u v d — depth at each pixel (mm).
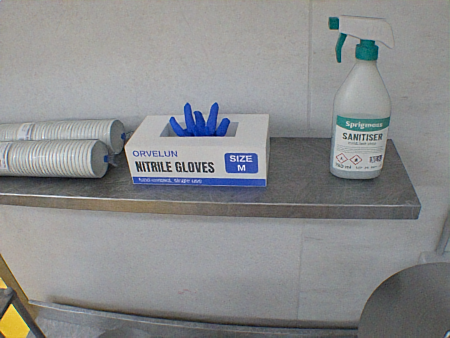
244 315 1105
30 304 1143
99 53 698
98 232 982
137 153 606
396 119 698
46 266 1113
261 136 599
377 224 847
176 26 653
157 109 753
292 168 651
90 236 996
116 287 1113
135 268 1045
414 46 614
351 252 906
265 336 1038
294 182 615
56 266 1103
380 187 587
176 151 595
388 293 530
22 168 648
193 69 697
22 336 2012
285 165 661
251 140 590
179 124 667
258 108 725
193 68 695
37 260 1103
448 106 665
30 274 1157
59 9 654
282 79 686
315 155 683
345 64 653
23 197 640
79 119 789
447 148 715
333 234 880
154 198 603
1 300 700
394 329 474
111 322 1112
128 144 608
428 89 654
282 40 645
